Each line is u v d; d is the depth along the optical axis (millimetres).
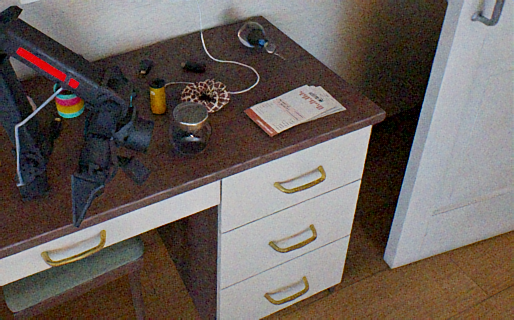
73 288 1273
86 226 1031
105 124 927
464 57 1277
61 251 1069
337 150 1262
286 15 1727
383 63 2023
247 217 1250
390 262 1656
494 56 1305
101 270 1272
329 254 1469
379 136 2180
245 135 1193
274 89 1331
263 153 1140
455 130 1405
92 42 1500
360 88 2041
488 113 1413
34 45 887
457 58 1272
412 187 1484
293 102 1271
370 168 2033
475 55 1284
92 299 1651
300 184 1269
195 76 1404
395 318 1532
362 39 1917
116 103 906
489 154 1506
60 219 1026
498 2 1148
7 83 945
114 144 957
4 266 1030
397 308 1557
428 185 1493
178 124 1121
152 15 1533
